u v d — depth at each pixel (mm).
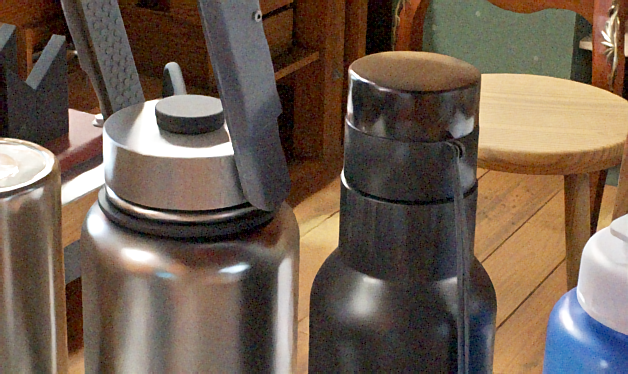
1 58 990
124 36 597
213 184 561
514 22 3370
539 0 2430
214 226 567
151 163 558
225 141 572
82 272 595
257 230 577
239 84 527
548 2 2418
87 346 601
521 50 3382
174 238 566
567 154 1757
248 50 526
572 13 3285
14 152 647
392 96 510
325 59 3418
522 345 2674
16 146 654
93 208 597
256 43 528
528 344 2678
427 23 3484
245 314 574
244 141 545
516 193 3353
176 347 571
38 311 628
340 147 3570
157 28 3152
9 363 626
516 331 2724
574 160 1759
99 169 980
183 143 568
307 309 2783
